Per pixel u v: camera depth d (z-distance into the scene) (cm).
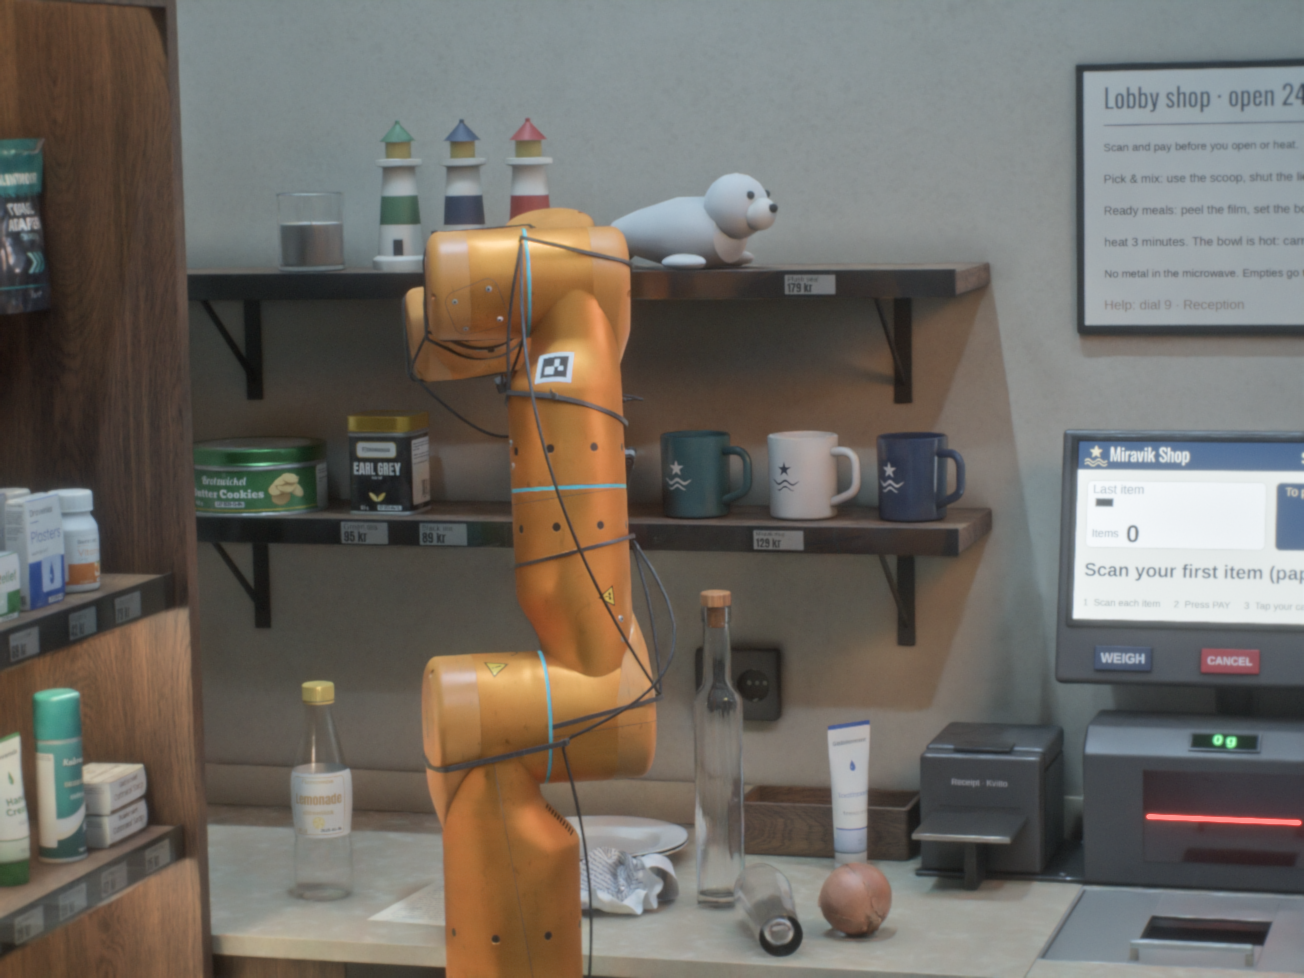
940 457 356.0
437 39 379.8
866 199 367.9
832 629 374.9
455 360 323.0
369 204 384.5
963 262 365.1
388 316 385.5
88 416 328.5
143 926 333.5
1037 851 349.9
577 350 290.1
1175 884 344.9
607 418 289.6
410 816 388.9
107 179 324.9
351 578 390.8
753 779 379.7
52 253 327.5
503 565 385.2
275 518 370.8
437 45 379.9
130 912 333.8
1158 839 344.7
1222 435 351.1
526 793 287.3
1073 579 353.1
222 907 346.0
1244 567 348.1
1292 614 346.0
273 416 391.1
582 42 374.9
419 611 388.8
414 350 329.7
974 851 345.6
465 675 286.5
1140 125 357.3
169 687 329.6
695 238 357.4
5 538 305.2
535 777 288.5
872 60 365.8
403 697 390.7
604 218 376.7
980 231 364.7
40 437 330.3
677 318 375.7
